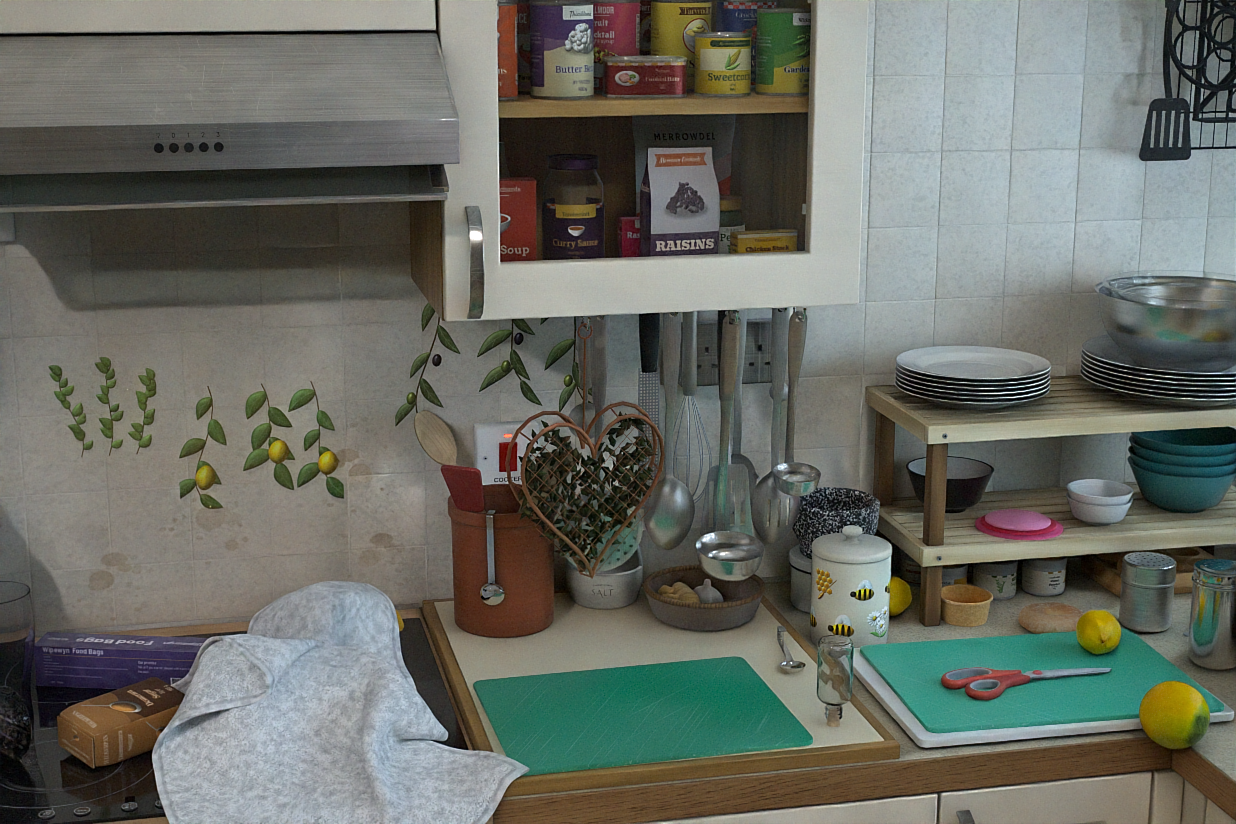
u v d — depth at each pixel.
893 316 2.601
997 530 2.487
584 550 2.320
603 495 2.293
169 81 1.928
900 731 2.148
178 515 2.442
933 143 2.554
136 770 2.031
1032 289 2.639
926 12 2.508
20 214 2.309
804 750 2.053
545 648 2.348
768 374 2.552
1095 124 2.601
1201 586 2.306
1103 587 2.629
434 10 2.057
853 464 2.641
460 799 1.966
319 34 2.032
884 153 2.543
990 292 2.626
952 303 2.617
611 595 2.472
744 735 2.077
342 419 2.461
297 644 2.107
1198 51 2.567
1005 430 2.419
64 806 1.946
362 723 2.061
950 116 2.551
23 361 2.352
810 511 2.481
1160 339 2.458
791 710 2.160
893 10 2.497
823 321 2.580
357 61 1.997
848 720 2.133
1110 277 2.661
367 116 1.916
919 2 2.503
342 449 2.470
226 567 2.473
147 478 2.422
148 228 2.348
